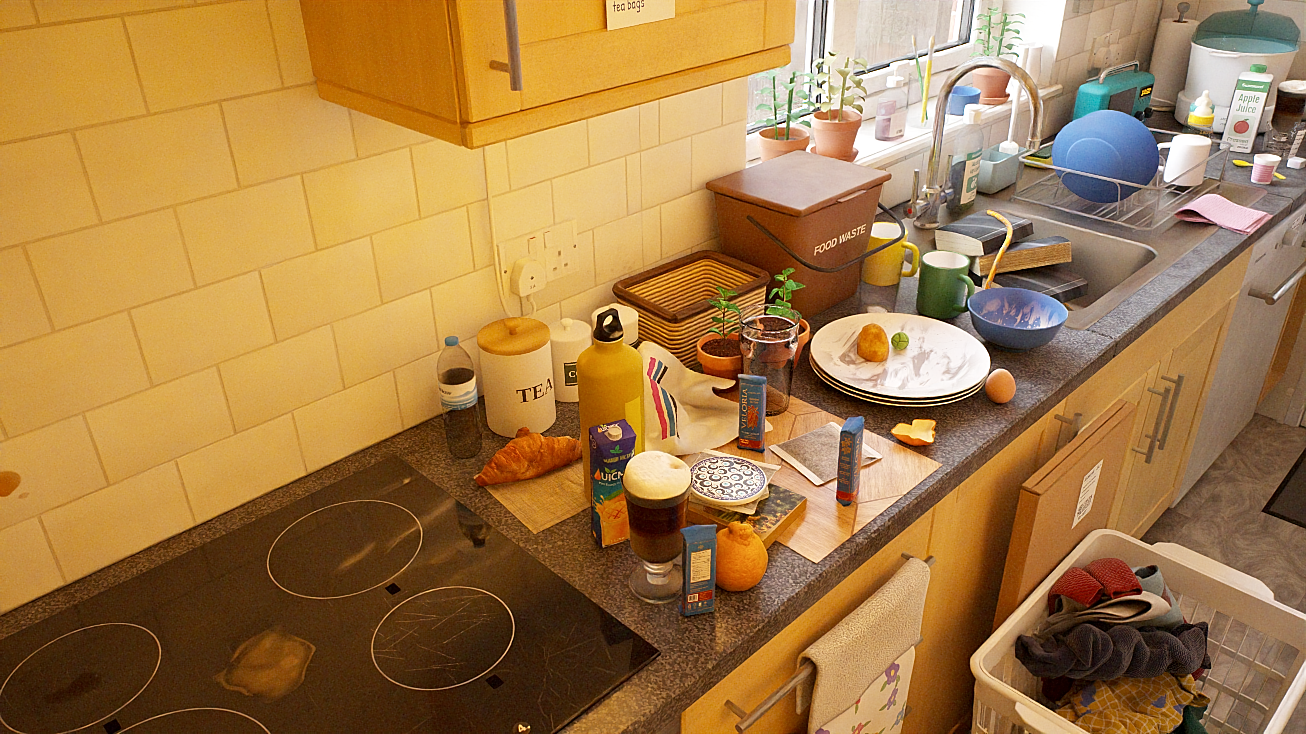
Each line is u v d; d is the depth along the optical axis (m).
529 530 1.199
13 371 1.012
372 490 1.267
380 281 1.288
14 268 0.980
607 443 1.081
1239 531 2.566
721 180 1.651
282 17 1.083
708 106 1.621
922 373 1.474
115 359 1.081
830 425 1.382
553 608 1.071
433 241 1.325
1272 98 2.532
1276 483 2.744
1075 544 1.639
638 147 1.539
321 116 1.153
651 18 1.046
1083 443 1.519
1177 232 2.008
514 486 1.278
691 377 1.464
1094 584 1.495
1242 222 2.017
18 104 0.935
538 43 0.957
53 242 0.997
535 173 1.410
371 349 1.314
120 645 1.035
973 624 1.654
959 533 1.458
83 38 0.955
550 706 0.952
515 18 0.880
